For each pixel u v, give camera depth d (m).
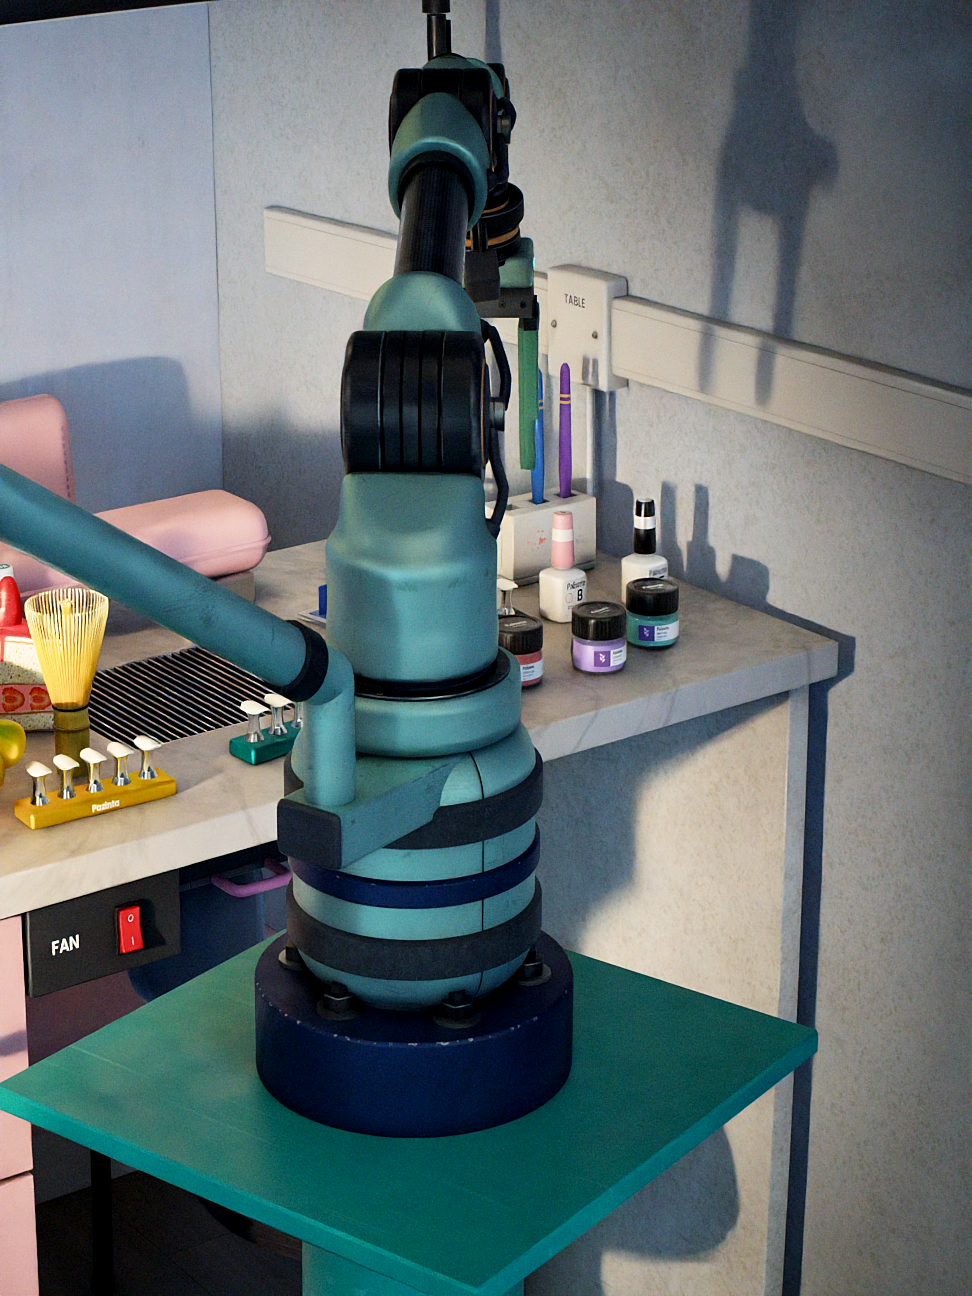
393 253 2.718
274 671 1.310
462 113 1.599
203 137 3.017
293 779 1.453
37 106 2.913
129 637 2.345
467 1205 1.365
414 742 1.403
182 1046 1.547
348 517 1.421
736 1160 2.418
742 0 2.231
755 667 2.190
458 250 1.525
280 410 3.000
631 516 2.491
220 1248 3.103
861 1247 2.360
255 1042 1.545
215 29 2.981
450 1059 1.418
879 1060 2.304
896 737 2.223
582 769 2.533
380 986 1.437
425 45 2.645
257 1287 3.021
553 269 2.485
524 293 1.965
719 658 2.209
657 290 2.402
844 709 2.275
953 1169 2.238
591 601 2.213
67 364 3.001
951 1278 2.259
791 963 2.330
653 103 2.359
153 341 3.046
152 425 3.070
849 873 2.302
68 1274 3.074
